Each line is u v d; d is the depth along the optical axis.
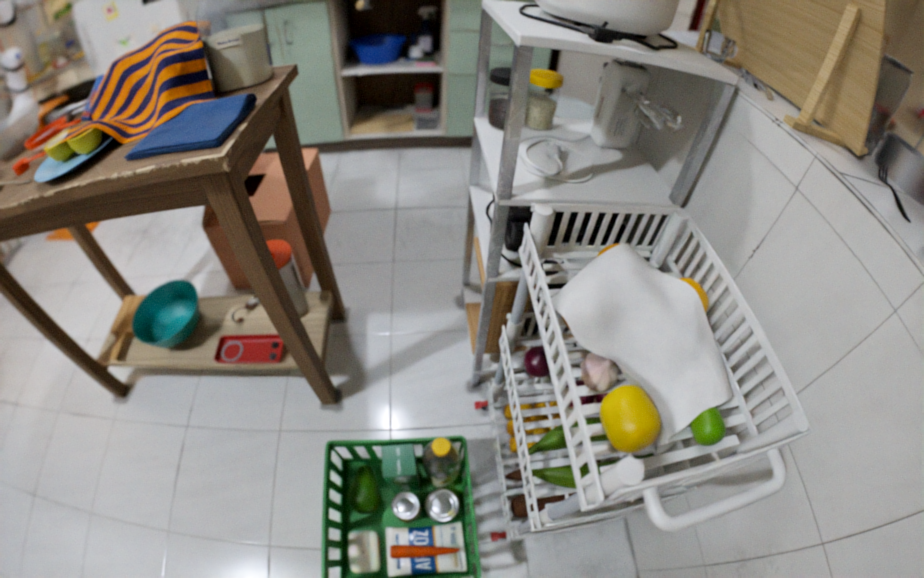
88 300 1.211
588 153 0.726
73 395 0.935
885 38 1.559
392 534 0.817
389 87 2.079
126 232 1.497
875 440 0.268
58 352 1.030
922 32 1.284
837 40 0.284
